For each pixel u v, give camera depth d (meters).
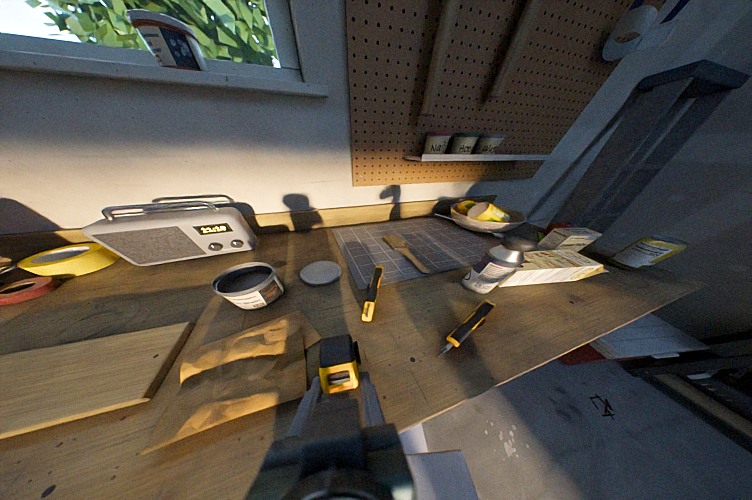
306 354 0.258
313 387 0.182
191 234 0.390
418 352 0.263
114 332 0.281
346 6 0.304
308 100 0.393
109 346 0.247
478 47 0.397
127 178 0.400
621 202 0.924
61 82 0.289
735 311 0.839
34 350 0.240
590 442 0.698
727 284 0.840
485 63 0.423
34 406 0.191
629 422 0.751
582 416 0.765
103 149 0.357
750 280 0.792
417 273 0.419
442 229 0.640
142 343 0.251
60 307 0.320
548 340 0.283
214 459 0.171
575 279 0.407
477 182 0.734
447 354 0.261
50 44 0.289
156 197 0.443
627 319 0.321
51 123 0.315
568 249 0.450
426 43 0.367
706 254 0.868
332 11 0.316
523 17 0.359
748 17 0.552
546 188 0.911
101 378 0.214
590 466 0.645
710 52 0.604
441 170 0.613
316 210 0.584
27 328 0.284
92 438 0.182
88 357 0.234
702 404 0.743
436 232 0.617
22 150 0.328
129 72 0.283
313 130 0.437
